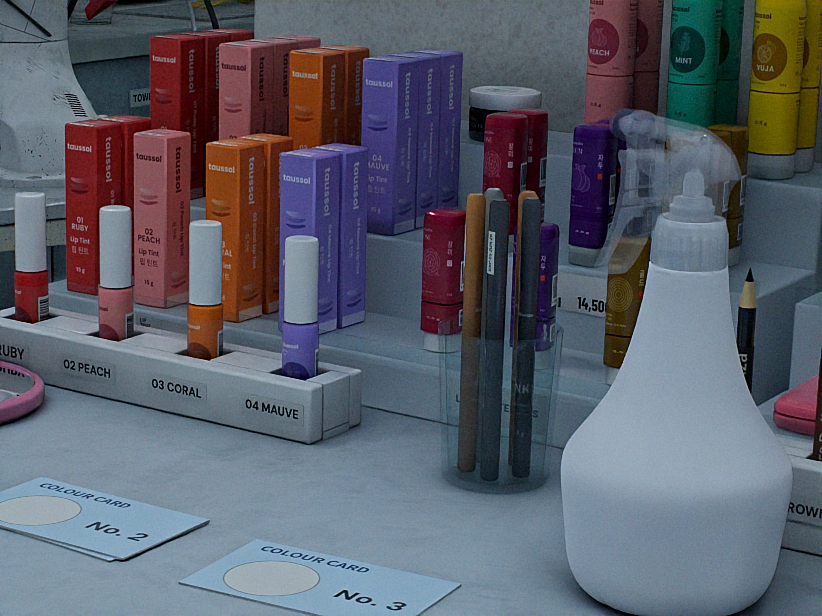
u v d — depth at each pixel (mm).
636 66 1185
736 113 1173
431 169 1191
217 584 835
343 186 1116
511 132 1111
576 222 1098
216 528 903
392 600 823
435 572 858
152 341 1098
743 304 901
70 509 916
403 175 1165
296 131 1188
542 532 910
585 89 1262
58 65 2213
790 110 1112
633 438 798
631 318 1023
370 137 1161
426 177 1188
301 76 1179
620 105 1167
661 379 800
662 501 786
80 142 1180
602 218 1093
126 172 1201
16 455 996
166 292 1167
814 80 1136
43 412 1068
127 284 1102
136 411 1074
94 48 2792
